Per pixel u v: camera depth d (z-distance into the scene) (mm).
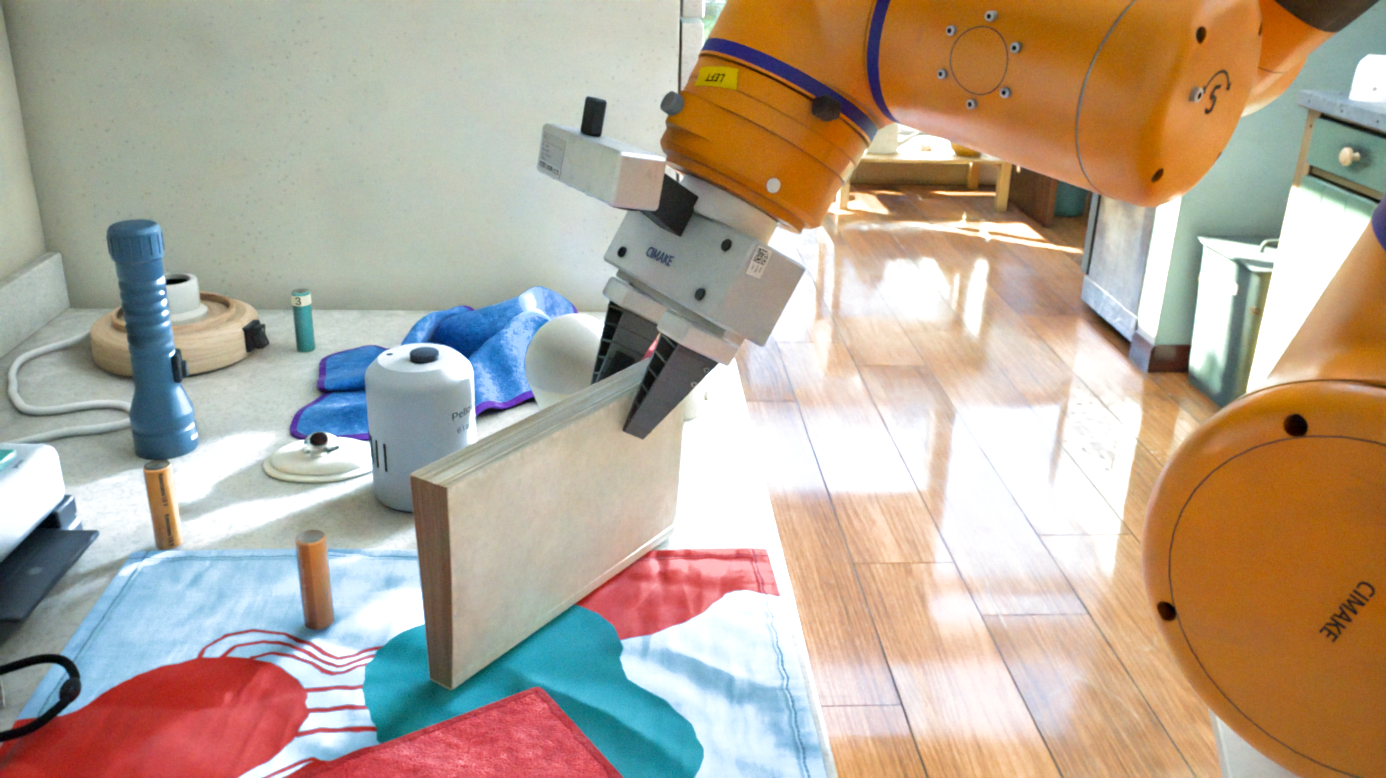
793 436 2794
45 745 484
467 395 678
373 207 983
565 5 933
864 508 2471
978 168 5278
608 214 998
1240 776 599
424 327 885
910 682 1922
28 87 929
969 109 507
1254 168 3064
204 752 488
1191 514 429
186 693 523
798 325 3528
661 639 572
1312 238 2591
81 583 606
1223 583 426
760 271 551
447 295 1015
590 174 538
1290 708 419
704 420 818
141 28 918
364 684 533
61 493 607
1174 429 2897
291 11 921
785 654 565
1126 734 1817
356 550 641
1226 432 413
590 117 561
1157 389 3138
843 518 2429
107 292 994
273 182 969
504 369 838
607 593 608
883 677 1933
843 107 560
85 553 633
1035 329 3557
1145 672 1966
